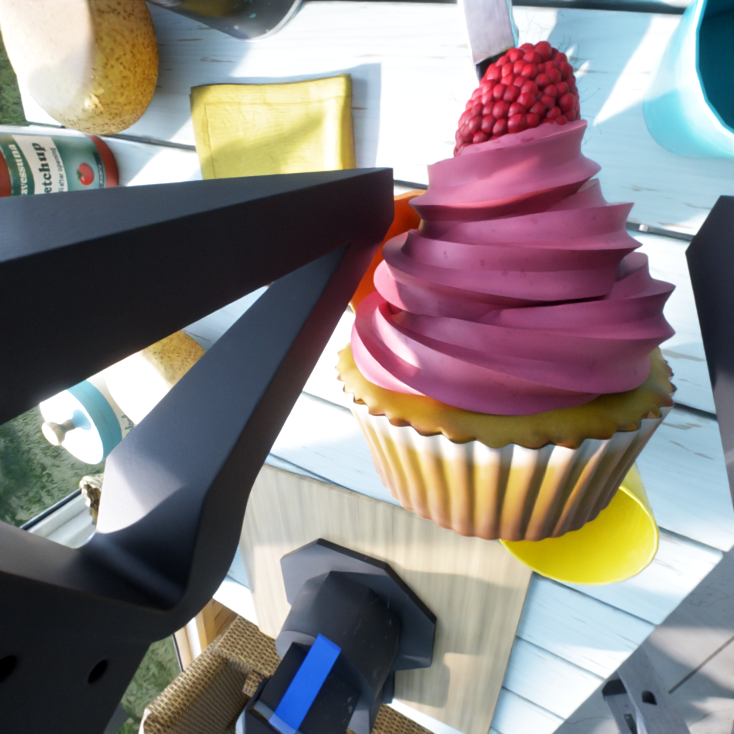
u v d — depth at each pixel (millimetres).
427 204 61
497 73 60
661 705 934
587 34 197
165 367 348
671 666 1218
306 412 393
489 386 55
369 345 67
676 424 254
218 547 52
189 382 54
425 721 547
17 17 257
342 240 59
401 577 421
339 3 237
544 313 54
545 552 216
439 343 58
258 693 370
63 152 321
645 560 179
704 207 205
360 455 385
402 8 225
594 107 208
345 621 403
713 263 55
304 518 451
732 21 171
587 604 344
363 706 408
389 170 67
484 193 56
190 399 53
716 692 1186
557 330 52
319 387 372
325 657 378
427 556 391
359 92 254
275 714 361
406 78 239
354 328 83
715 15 172
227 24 236
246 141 296
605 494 67
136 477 50
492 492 61
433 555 386
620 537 204
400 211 192
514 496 62
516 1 210
